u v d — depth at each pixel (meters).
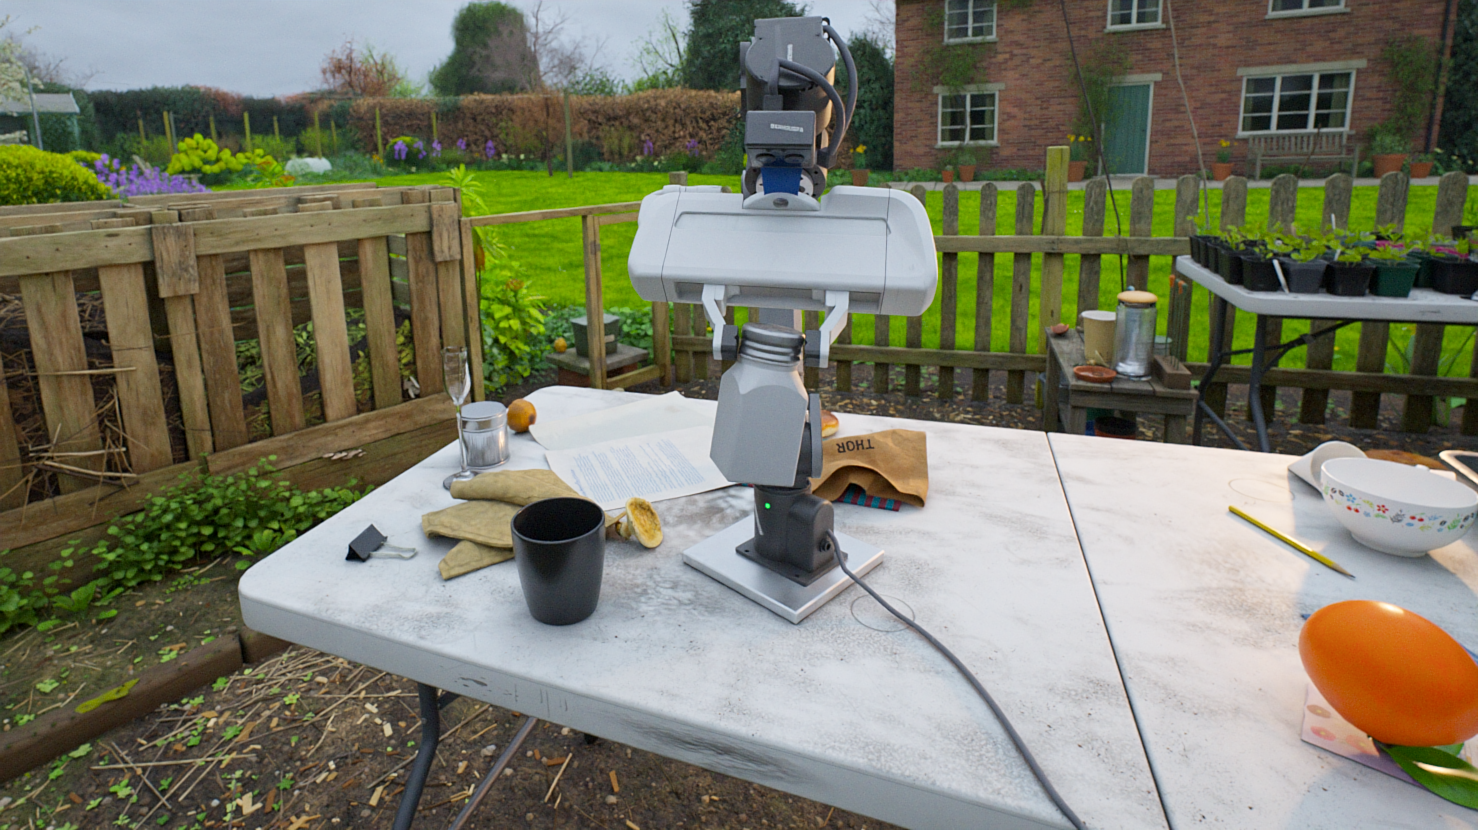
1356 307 1.915
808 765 0.580
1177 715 0.597
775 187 0.497
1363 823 0.500
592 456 1.145
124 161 19.786
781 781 0.592
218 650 1.765
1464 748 0.553
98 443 2.186
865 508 0.957
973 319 4.768
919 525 0.908
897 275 0.462
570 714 0.666
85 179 6.122
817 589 0.764
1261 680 0.630
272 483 2.509
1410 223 8.045
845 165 18.863
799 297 0.499
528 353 4.072
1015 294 3.203
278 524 2.382
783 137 0.449
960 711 0.611
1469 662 0.520
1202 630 0.695
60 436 2.123
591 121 21.550
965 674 0.647
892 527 0.907
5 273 1.990
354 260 3.456
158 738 1.588
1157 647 0.675
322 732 1.577
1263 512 0.900
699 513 0.963
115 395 2.185
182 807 1.411
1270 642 0.676
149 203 2.884
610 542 0.903
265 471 2.494
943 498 0.973
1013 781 0.542
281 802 1.405
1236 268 2.146
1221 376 2.944
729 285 0.495
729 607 0.765
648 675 0.670
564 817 1.360
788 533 0.799
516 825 1.348
